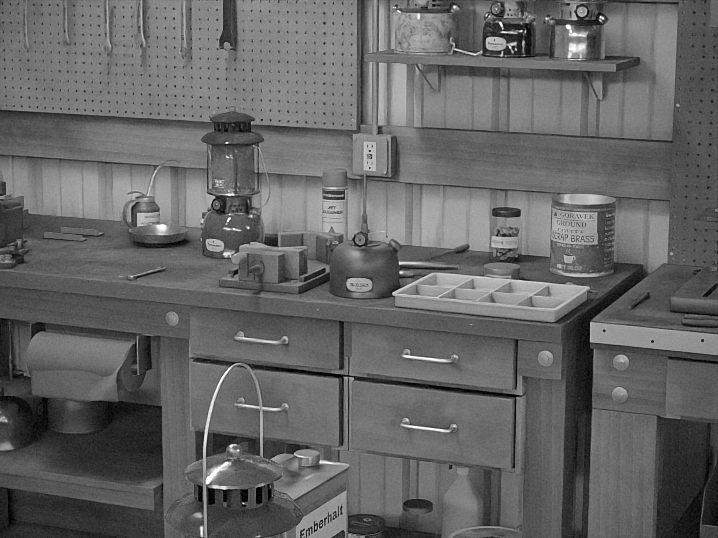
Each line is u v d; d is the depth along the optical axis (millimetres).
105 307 4025
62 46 4683
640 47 4130
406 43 4133
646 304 3711
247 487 1886
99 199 4801
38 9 4691
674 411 3542
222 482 1888
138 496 4095
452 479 4536
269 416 3886
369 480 4633
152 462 4263
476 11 4272
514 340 3628
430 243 4436
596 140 4175
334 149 4450
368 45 4401
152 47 4576
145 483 4106
